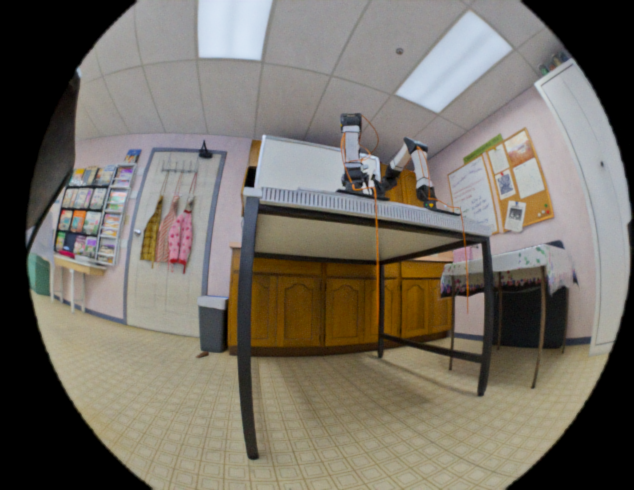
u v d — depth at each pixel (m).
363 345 1.983
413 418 0.745
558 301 1.089
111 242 1.792
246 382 0.531
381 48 1.375
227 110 2.069
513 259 0.945
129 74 1.179
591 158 0.668
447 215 0.894
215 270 2.188
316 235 1.098
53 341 0.458
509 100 1.563
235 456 0.460
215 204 2.306
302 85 1.821
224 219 2.321
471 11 0.795
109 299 1.680
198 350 1.581
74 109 0.121
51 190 0.180
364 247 1.370
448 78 1.558
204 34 1.106
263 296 1.731
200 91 1.727
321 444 0.601
